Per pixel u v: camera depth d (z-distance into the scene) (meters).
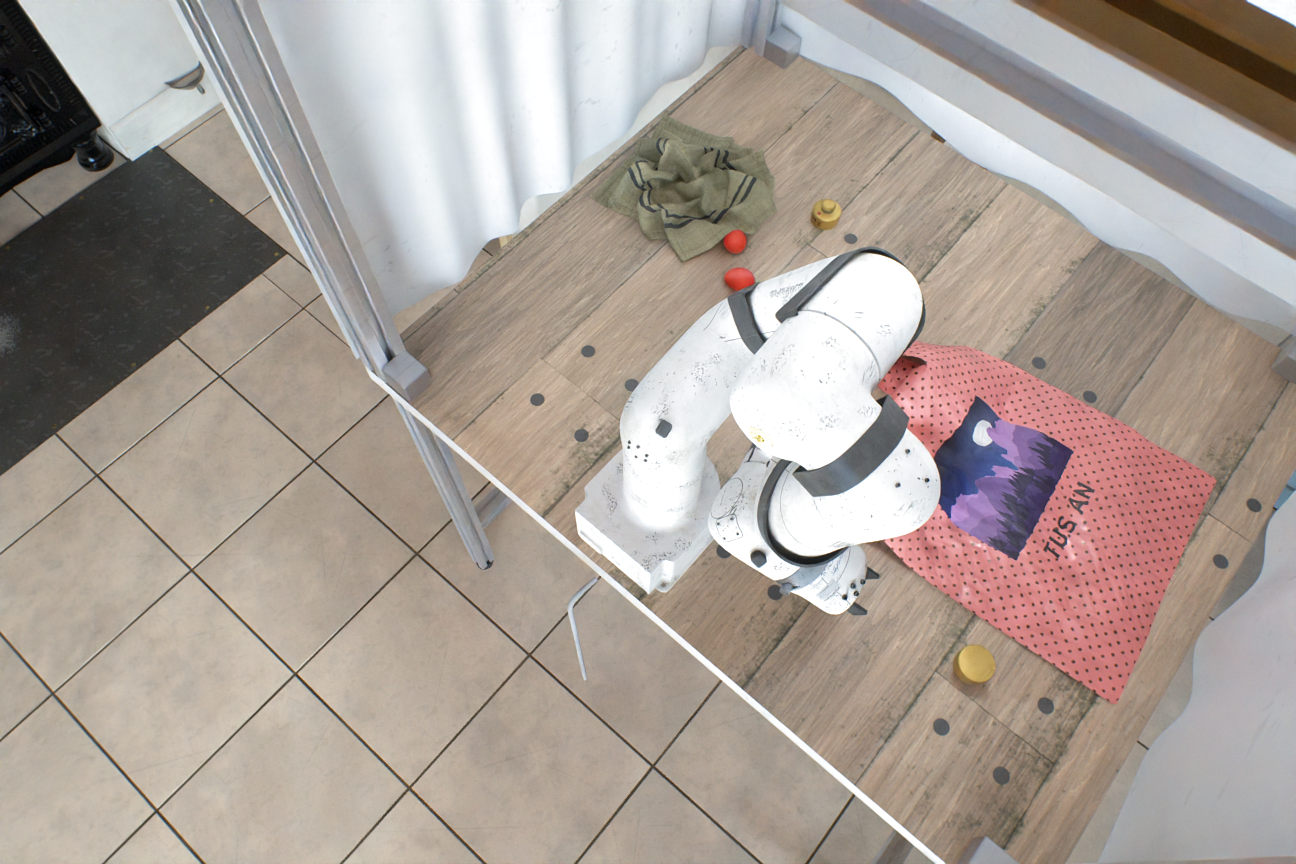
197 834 1.590
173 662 1.718
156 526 1.835
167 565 1.800
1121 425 1.108
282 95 0.728
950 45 0.256
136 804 1.608
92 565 1.796
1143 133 0.242
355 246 0.909
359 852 1.586
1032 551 1.027
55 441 1.910
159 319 2.047
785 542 0.744
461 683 1.718
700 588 1.009
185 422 1.939
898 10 0.262
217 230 2.160
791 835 1.619
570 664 1.740
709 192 1.229
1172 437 1.111
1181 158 0.239
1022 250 1.230
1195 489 1.073
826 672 0.973
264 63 0.699
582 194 1.249
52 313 2.045
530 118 1.124
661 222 1.228
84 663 1.713
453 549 1.833
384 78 0.877
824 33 1.329
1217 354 1.166
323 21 0.791
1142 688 0.975
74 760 1.637
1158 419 1.121
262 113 0.724
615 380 1.122
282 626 1.754
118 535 1.825
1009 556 1.025
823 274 0.675
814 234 1.231
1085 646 0.985
